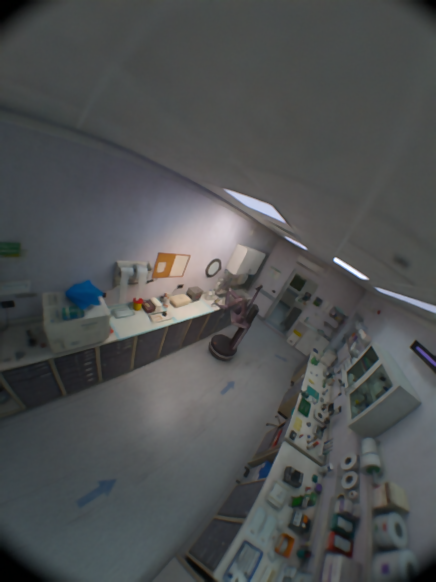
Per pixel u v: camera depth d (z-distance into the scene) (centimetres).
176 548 48.5
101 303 131.4
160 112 37.9
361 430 92.7
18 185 56.9
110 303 184.7
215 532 59.7
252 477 122.2
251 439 190.6
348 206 49.5
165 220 185.8
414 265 48.9
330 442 130.5
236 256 343.6
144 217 162.3
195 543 53.7
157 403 189.1
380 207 35.2
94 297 128.0
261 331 498.0
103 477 82.1
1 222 57.3
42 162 62.5
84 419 120.6
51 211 86.6
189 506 89.7
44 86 18.5
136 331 180.8
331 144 25.6
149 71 18.9
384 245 57.0
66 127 60.8
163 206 172.2
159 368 242.3
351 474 69.5
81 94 27.0
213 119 35.8
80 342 118.5
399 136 13.3
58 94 24.8
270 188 82.9
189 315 260.6
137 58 14.8
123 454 112.5
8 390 65.0
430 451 35.5
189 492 103.5
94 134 75.6
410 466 39.7
